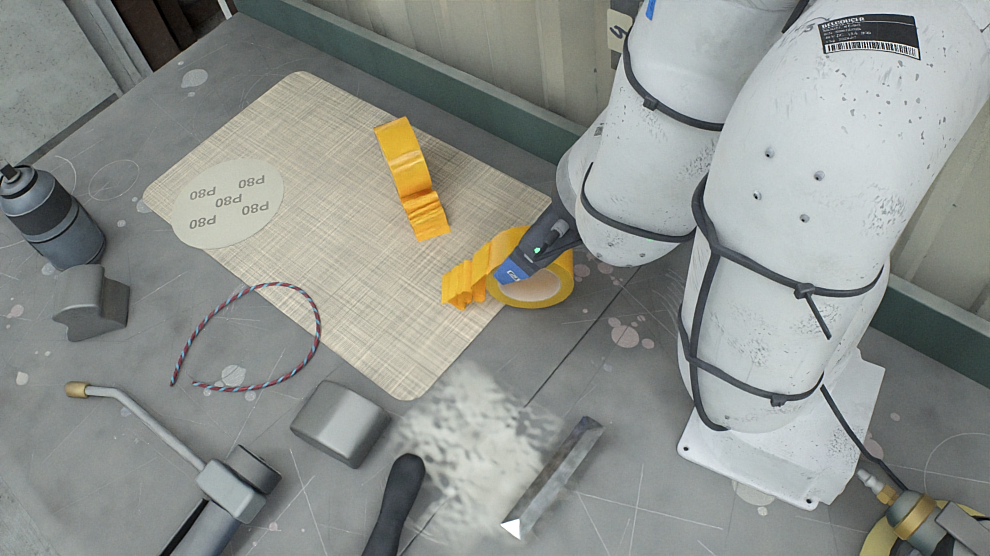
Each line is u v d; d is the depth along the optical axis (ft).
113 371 2.584
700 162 1.297
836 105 0.790
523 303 2.508
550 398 2.339
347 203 2.905
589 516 2.111
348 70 3.399
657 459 2.185
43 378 2.600
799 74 0.820
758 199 0.898
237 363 2.545
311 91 3.331
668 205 1.405
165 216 2.986
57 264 2.813
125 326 2.682
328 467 2.287
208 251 2.847
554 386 2.361
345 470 2.275
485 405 2.348
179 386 2.517
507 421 2.310
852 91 0.786
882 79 0.785
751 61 1.242
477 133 3.059
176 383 2.525
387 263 2.711
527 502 2.076
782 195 0.869
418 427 2.330
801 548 1.987
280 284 2.696
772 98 0.841
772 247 0.935
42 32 6.332
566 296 2.464
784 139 0.832
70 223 2.708
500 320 2.526
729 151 0.922
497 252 2.367
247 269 2.772
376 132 2.702
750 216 0.931
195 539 2.078
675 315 2.459
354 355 2.501
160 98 3.458
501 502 2.162
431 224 2.754
